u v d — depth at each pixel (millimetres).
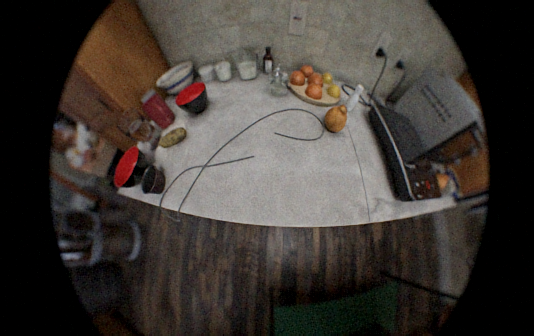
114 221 909
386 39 205
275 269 891
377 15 156
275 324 552
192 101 256
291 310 594
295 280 851
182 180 239
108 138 308
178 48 302
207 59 375
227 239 981
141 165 198
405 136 235
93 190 1045
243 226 1031
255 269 889
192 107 271
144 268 769
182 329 582
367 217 210
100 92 119
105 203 815
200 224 1020
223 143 277
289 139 283
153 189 195
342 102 360
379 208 216
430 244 800
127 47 147
